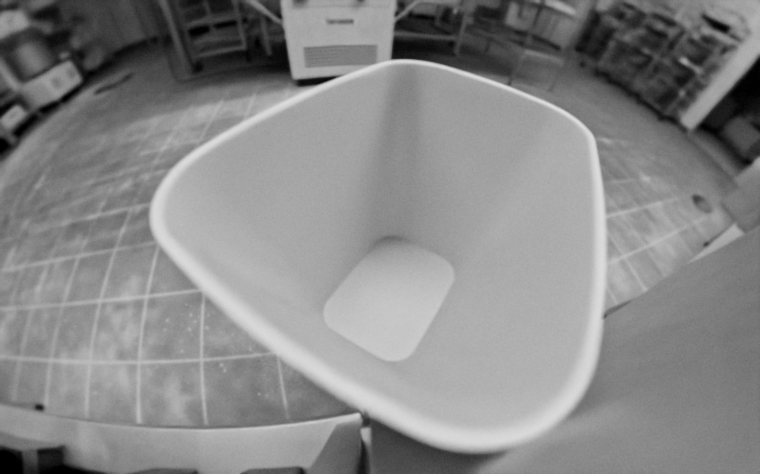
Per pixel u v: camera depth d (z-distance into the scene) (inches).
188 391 15.28
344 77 9.57
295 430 9.70
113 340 15.88
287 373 18.06
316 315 18.13
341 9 35.73
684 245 32.93
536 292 7.06
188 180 5.72
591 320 4.10
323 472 4.70
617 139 54.85
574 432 2.38
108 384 13.23
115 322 16.99
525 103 11.24
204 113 41.05
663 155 56.85
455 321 14.06
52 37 42.16
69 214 23.15
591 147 8.60
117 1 69.49
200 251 5.56
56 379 11.18
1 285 13.48
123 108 43.28
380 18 39.03
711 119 102.20
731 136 110.66
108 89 53.03
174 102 44.29
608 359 4.74
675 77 77.75
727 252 7.92
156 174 29.90
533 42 148.02
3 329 10.78
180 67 60.96
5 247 16.64
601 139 52.20
